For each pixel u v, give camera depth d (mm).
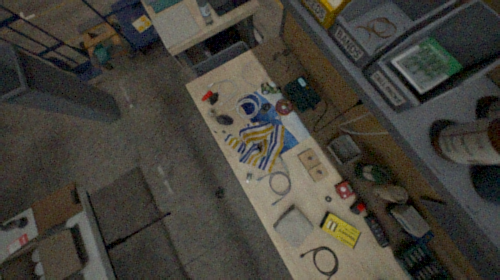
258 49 837
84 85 1519
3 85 1098
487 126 203
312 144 722
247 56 831
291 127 742
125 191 1598
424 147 266
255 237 1463
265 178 700
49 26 2076
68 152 1709
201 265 1435
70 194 873
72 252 762
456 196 249
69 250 758
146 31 1762
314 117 748
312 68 745
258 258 1427
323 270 620
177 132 1703
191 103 1766
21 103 1103
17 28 2092
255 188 693
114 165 1658
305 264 626
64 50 1987
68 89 1326
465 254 526
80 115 1455
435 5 275
